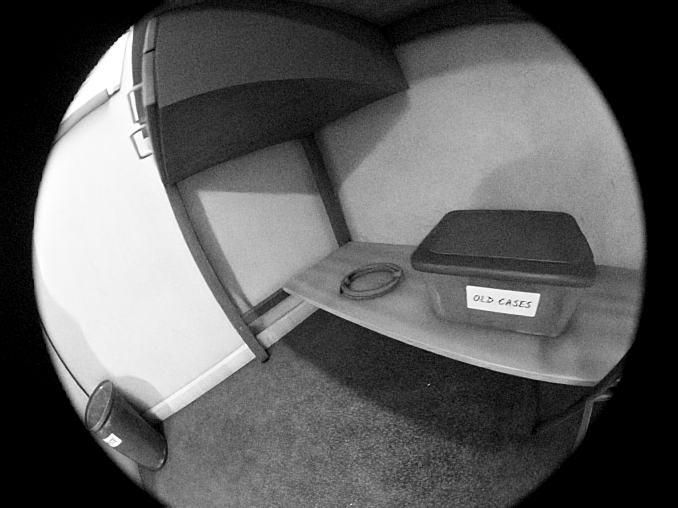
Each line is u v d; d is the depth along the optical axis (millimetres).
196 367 588
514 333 264
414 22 266
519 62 204
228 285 674
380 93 396
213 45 134
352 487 249
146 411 407
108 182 348
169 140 207
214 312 642
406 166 609
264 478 284
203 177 581
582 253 162
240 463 324
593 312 171
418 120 500
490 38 210
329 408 472
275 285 792
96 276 343
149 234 481
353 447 350
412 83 442
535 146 306
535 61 167
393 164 637
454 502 138
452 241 334
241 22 141
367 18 276
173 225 535
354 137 681
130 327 430
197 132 244
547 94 203
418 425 354
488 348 269
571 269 158
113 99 256
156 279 505
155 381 468
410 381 475
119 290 409
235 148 461
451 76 359
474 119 391
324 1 192
